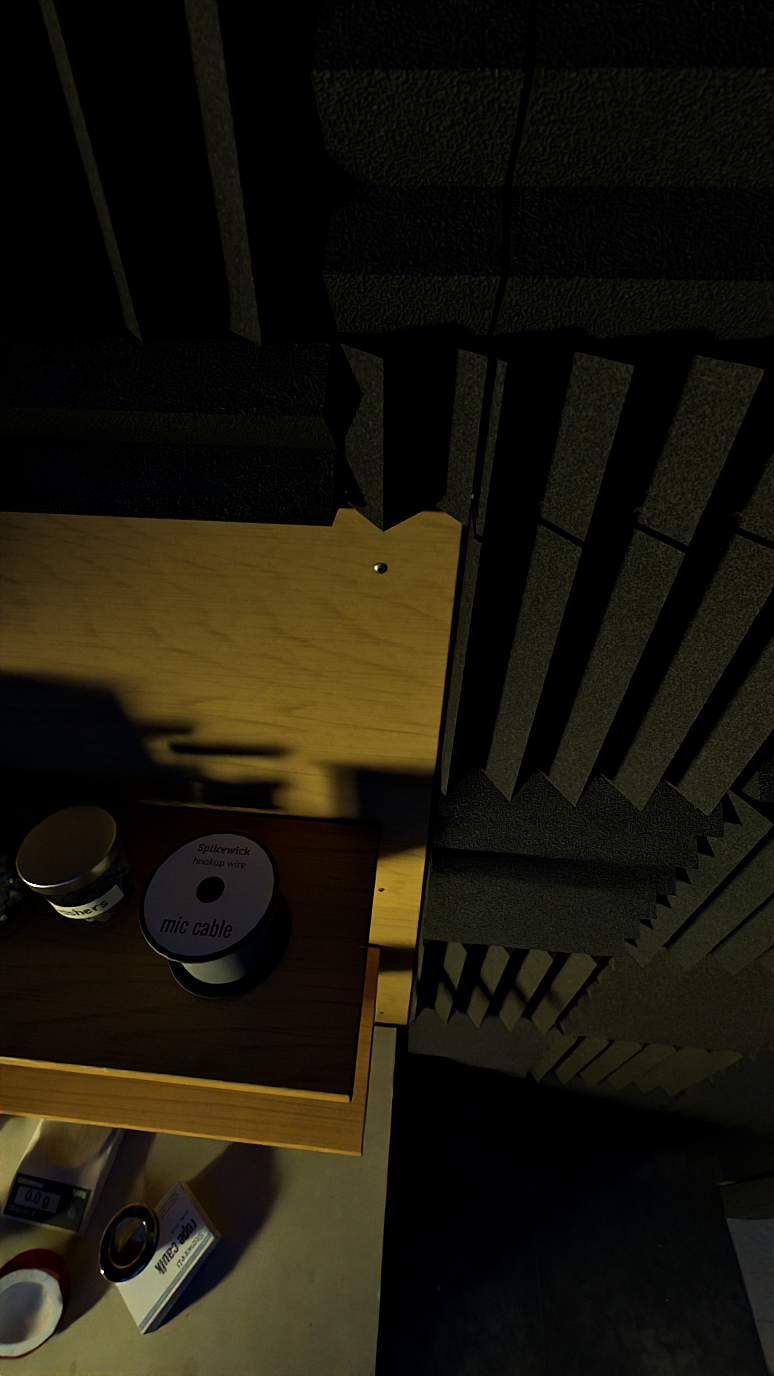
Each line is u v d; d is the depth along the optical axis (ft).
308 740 1.427
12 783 1.703
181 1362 2.205
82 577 1.127
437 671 1.219
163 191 0.651
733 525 0.917
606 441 0.749
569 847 1.497
